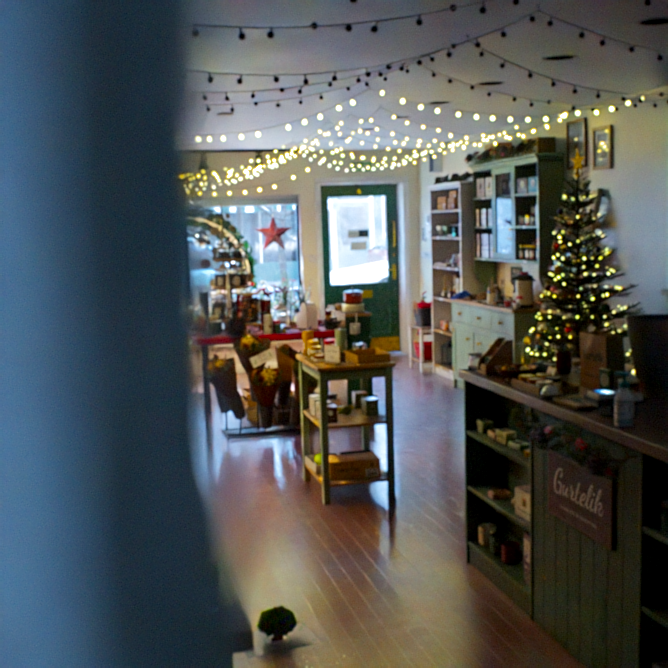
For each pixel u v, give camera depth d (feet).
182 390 0.428
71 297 0.265
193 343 0.427
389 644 11.721
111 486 0.286
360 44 14.548
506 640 11.707
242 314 24.752
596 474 10.003
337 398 25.769
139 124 0.411
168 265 0.421
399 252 37.265
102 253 0.278
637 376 11.484
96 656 0.272
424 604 12.922
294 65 16.285
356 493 18.383
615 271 21.027
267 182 35.155
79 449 0.260
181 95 0.414
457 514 16.848
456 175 30.125
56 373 0.249
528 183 25.374
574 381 12.737
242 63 15.896
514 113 24.887
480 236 28.912
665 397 11.269
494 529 14.105
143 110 0.411
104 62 0.273
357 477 17.981
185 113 0.415
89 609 0.264
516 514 12.773
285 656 11.484
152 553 0.292
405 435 23.223
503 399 13.884
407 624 12.292
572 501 10.911
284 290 34.606
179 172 0.417
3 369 0.241
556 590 11.531
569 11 12.574
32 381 0.245
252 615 12.743
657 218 20.847
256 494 18.537
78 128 0.273
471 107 23.276
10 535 0.246
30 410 0.245
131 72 0.408
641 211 21.457
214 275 0.428
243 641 5.364
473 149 30.875
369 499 17.954
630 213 21.915
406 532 15.968
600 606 10.473
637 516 9.619
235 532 16.262
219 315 25.376
